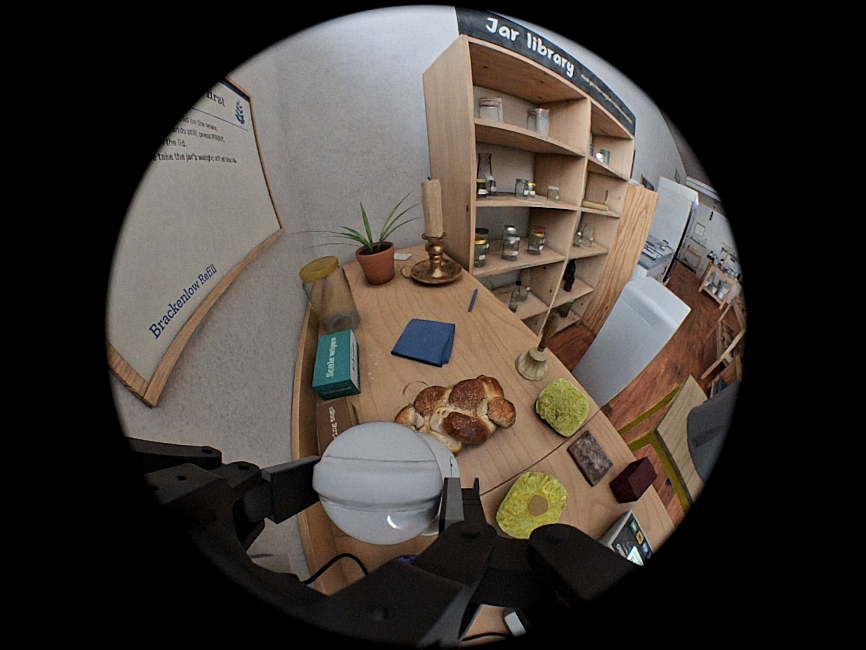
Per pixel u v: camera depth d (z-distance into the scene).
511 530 0.159
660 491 0.422
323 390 0.359
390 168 0.714
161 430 0.053
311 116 0.429
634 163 0.940
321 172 0.618
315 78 0.306
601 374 0.972
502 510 0.185
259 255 0.308
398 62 0.351
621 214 0.867
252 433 0.177
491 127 0.427
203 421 0.107
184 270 0.110
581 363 1.154
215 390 0.141
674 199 1.049
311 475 0.062
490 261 0.897
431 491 0.054
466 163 0.511
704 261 2.358
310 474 0.062
